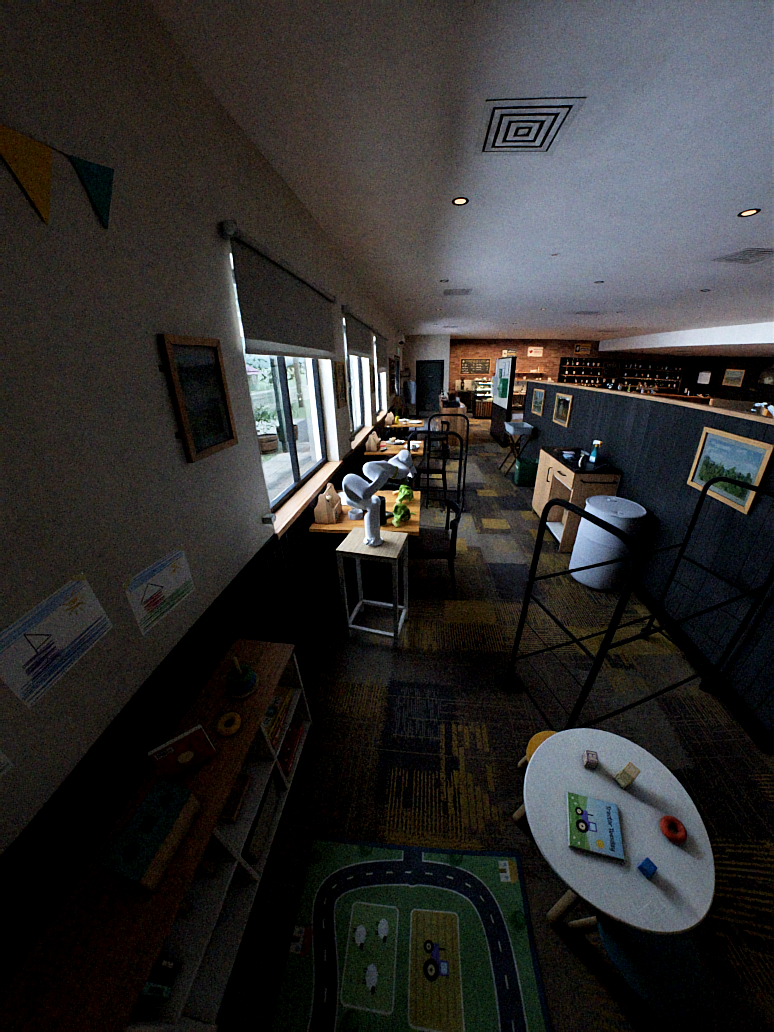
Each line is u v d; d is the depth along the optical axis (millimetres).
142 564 969
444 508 4381
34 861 582
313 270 2361
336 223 2408
